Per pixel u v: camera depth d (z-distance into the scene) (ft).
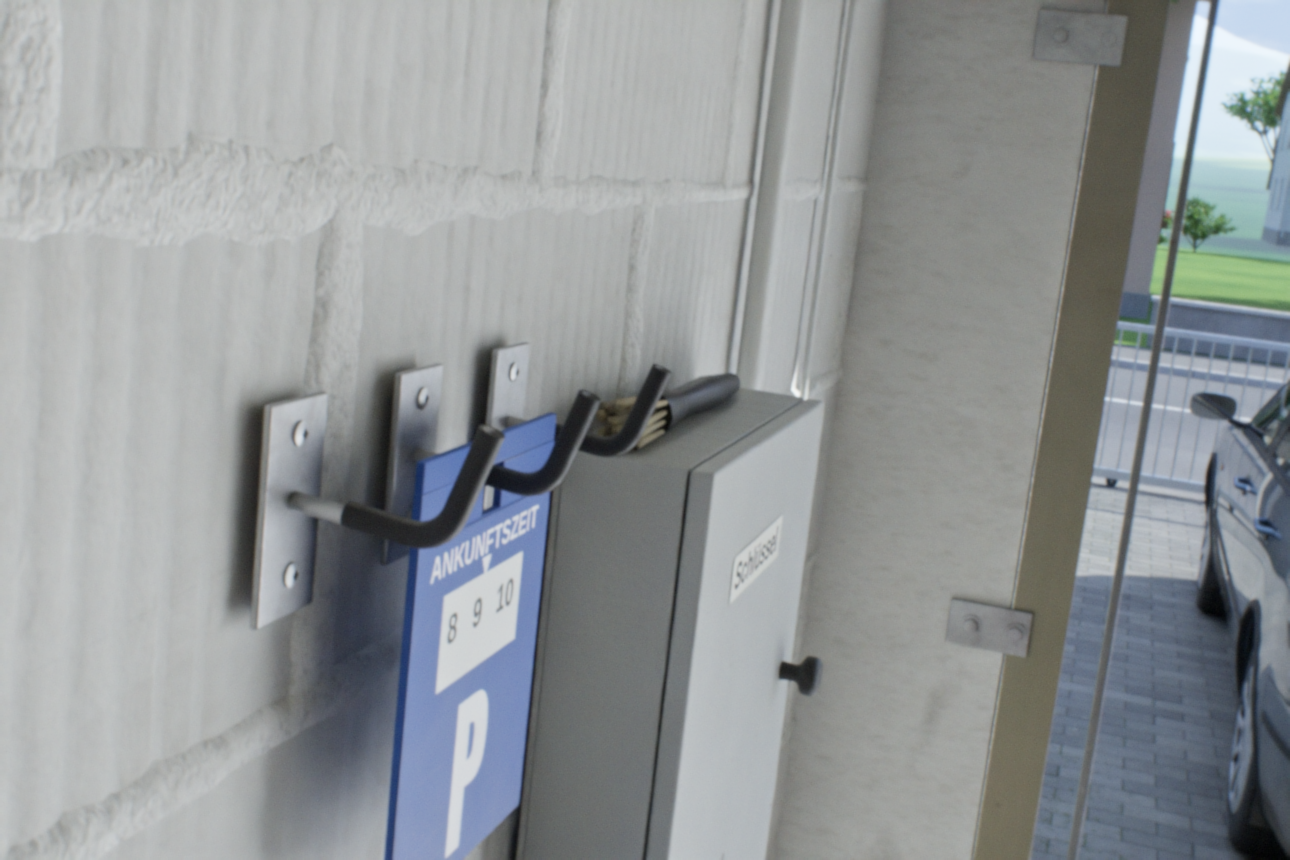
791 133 3.355
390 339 1.671
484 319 1.911
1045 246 4.236
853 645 4.558
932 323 4.357
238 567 1.444
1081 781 4.320
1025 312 4.277
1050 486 4.316
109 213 1.166
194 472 1.344
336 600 1.626
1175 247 4.171
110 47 1.148
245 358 1.395
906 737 4.548
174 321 1.283
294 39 1.387
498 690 1.808
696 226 2.758
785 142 3.046
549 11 1.944
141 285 1.231
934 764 4.534
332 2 1.440
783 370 3.707
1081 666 19.881
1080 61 4.124
